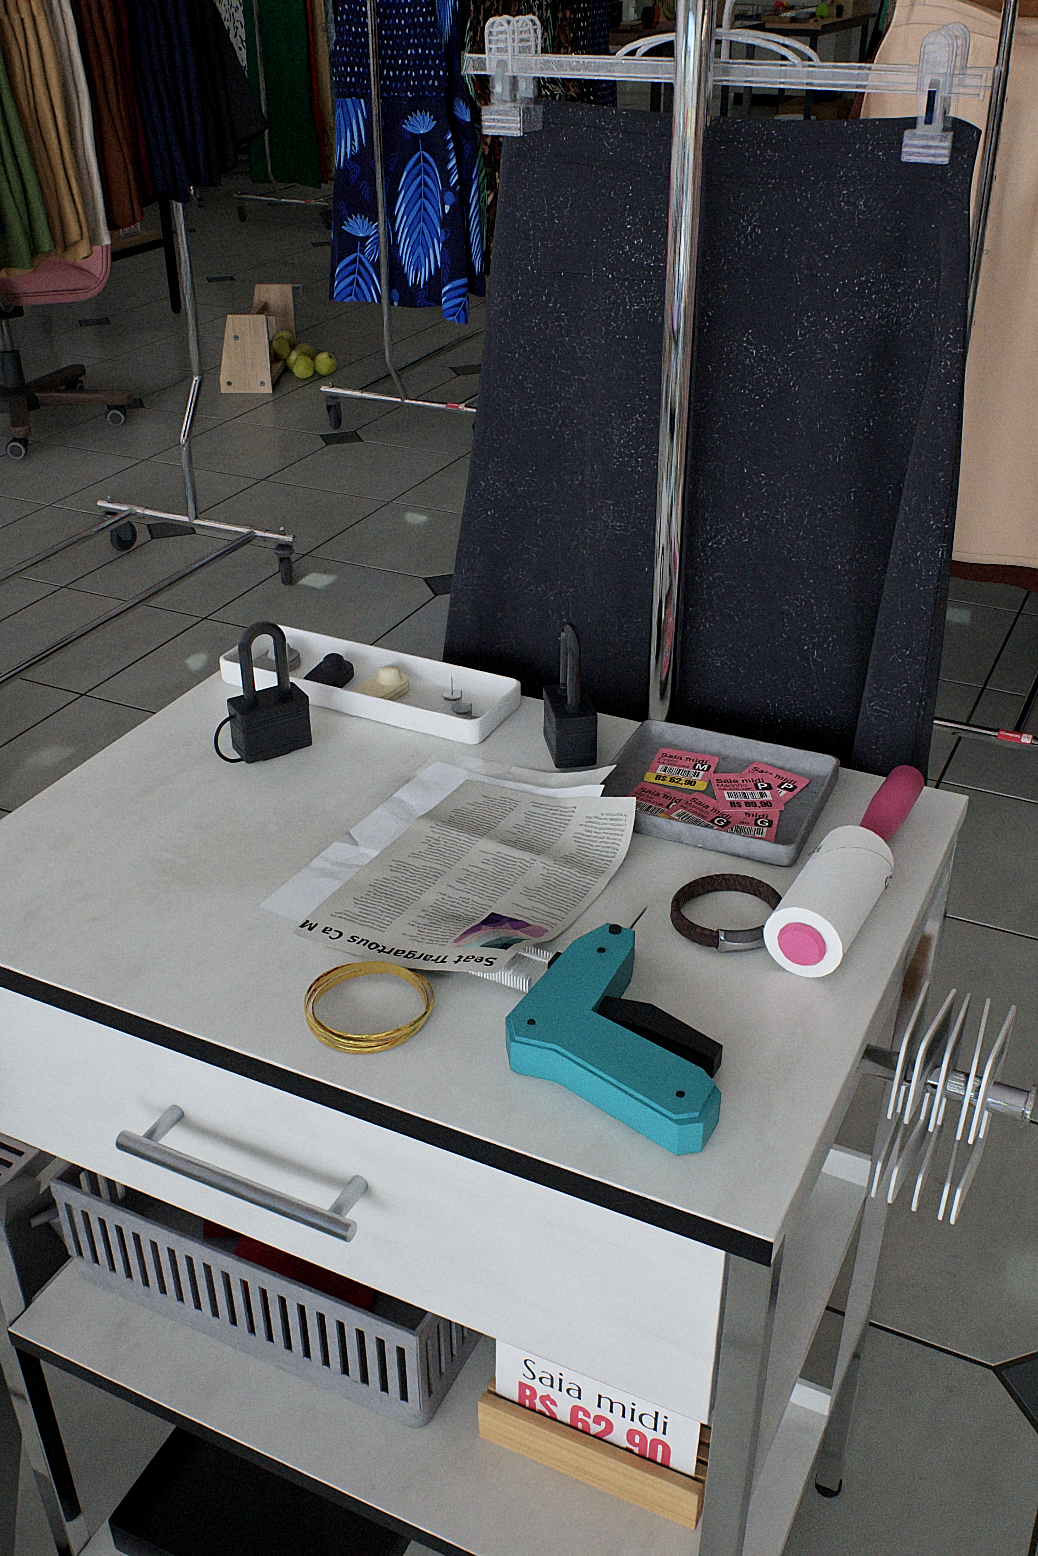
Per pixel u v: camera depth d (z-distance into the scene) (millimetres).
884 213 943
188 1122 877
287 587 3360
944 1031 894
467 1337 1080
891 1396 1536
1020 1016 2058
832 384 1002
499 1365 1014
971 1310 1629
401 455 4151
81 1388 1550
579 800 1008
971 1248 1704
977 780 2608
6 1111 967
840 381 998
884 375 998
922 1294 1649
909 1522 1414
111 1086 896
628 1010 812
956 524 2349
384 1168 811
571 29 4239
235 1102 845
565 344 1086
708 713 1162
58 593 3342
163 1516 1316
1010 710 2831
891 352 991
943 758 2676
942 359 946
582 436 1117
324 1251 876
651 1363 787
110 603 3292
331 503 3825
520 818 1013
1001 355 2205
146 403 4606
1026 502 2262
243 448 4216
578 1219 758
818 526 1056
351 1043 809
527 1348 831
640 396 1070
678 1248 734
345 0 3677
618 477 1108
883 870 903
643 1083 753
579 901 933
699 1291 742
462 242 3853
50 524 3715
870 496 1044
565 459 1134
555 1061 782
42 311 5673
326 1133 820
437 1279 838
